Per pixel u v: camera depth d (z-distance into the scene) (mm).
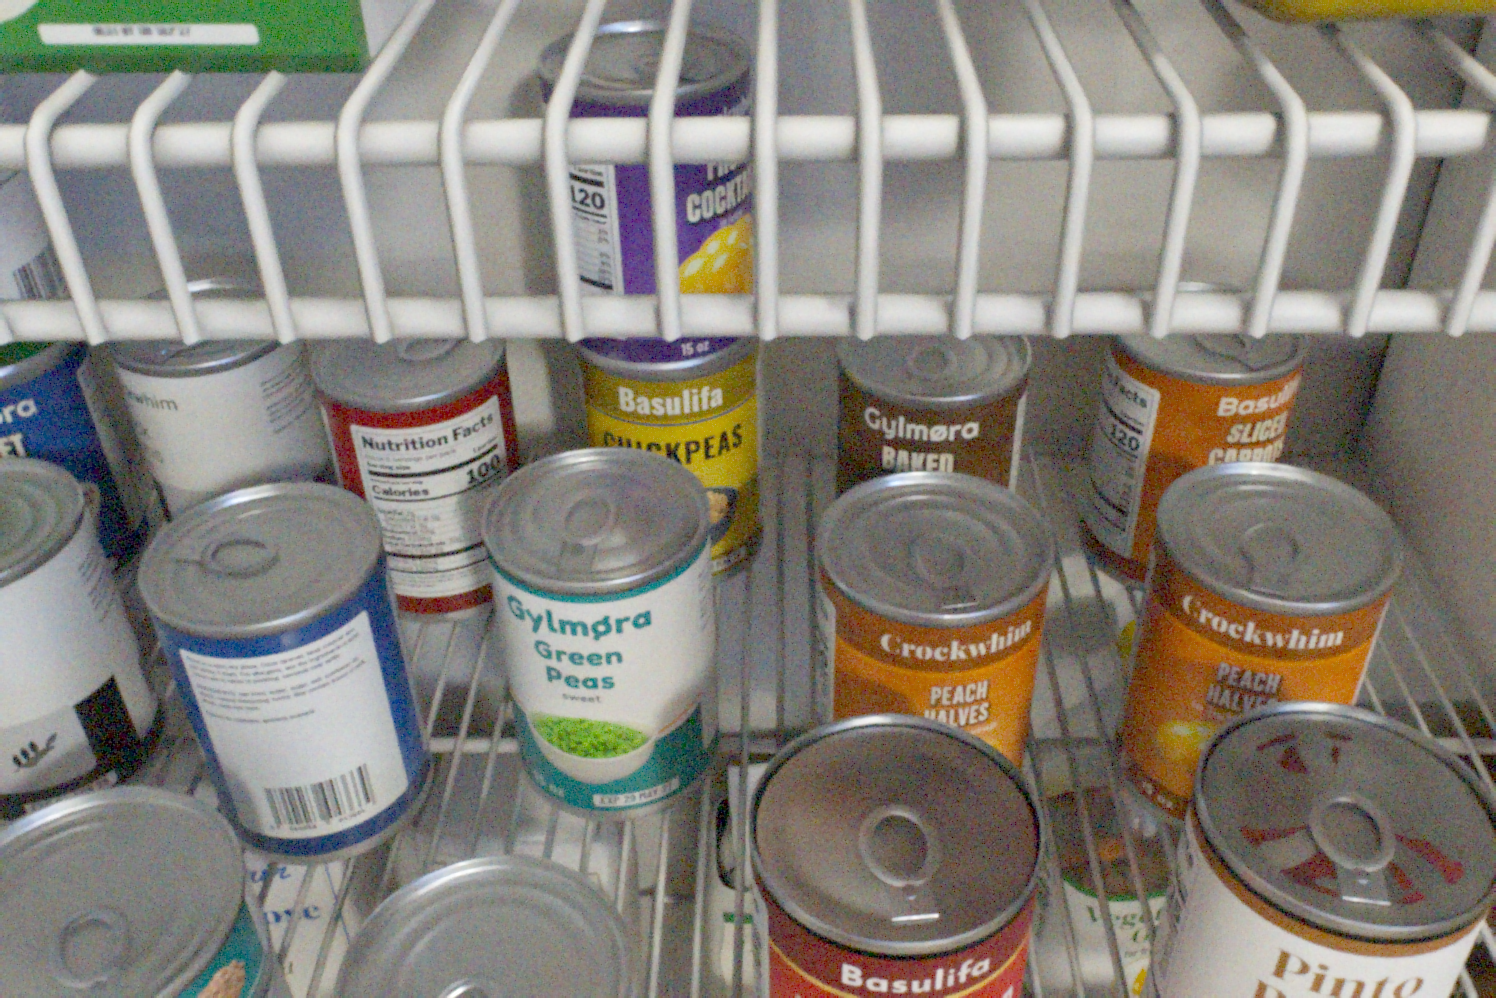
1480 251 183
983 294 195
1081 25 565
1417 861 342
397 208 618
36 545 455
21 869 391
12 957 367
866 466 541
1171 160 598
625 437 551
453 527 553
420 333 197
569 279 188
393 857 483
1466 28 563
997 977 344
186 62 191
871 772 368
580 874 428
